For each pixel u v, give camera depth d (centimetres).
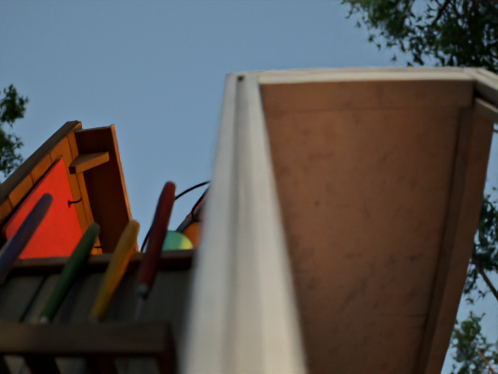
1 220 84.9
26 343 37.3
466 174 54.6
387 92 50.2
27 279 60.6
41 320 46.8
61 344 37.2
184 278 58.5
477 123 51.6
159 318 51.8
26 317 53.0
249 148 31.0
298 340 71.0
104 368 38.6
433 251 64.1
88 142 129.4
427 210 61.1
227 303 16.8
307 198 60.2
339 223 61.8
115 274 54.2
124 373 35.7
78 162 124.8
